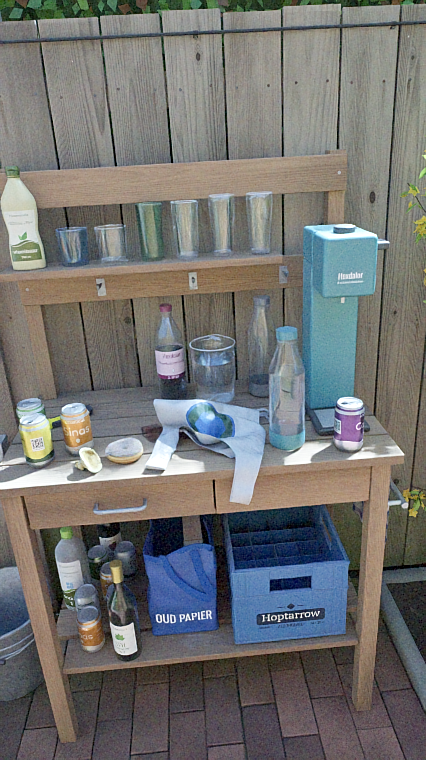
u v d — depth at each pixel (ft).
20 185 4.243
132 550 5.513
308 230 4.170
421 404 5.837
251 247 5.070
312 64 4.530
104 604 5.362
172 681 5.490
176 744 4.898
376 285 5.296
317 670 5.521
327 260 3.768
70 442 4.126
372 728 4.952
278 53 4.482
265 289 5.233
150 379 5.499
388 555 6.602
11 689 5.305
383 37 4.491
